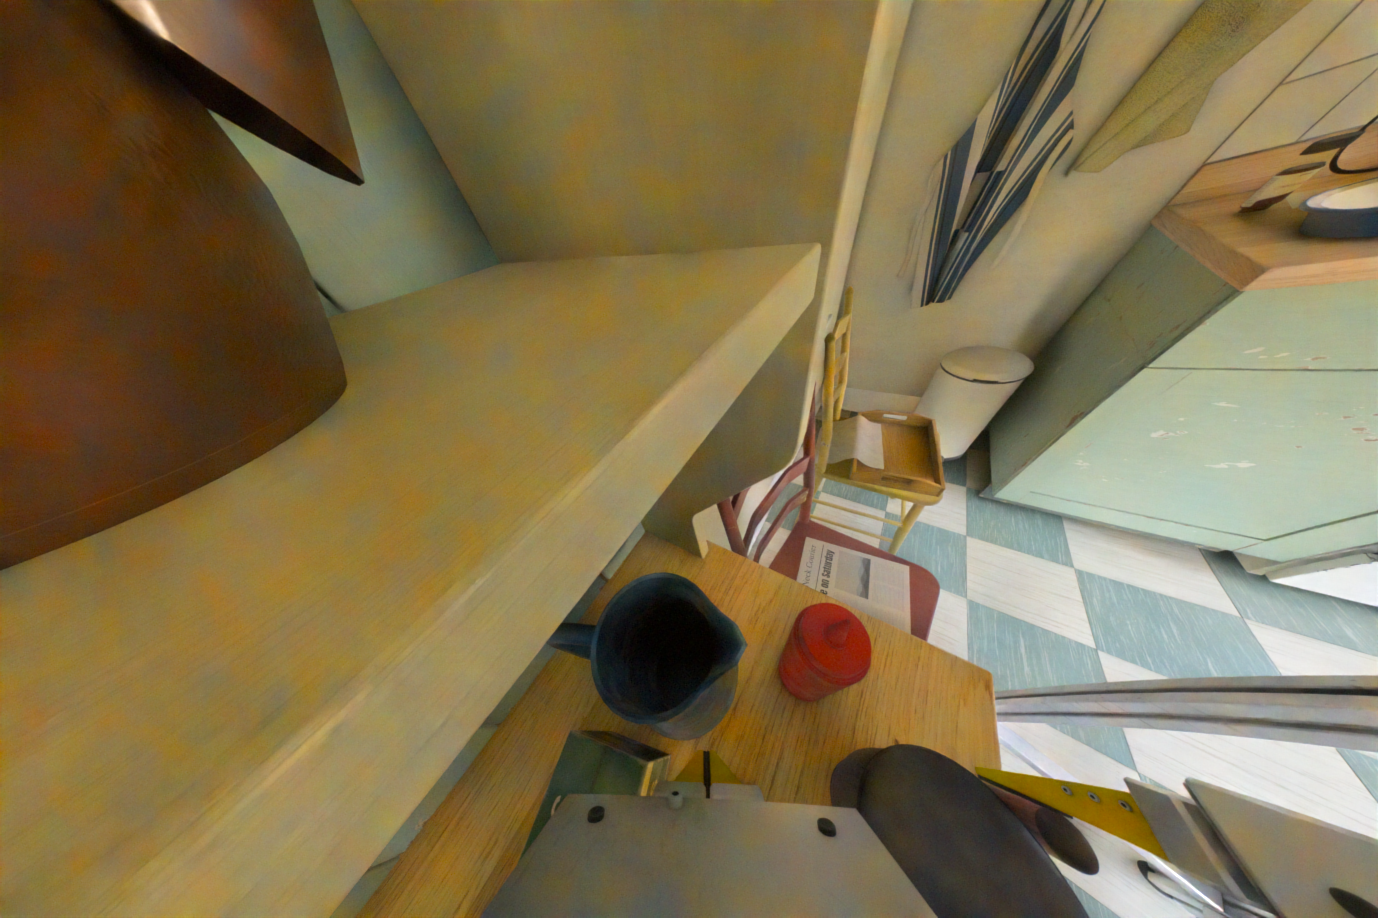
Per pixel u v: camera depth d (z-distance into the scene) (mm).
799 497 793
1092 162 948
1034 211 1084
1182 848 126
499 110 135
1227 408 812
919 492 927
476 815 290
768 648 342
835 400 1178
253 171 60
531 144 137
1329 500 859
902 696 296
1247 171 906
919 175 1149
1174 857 127
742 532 1196
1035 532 1221
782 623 357
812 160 94
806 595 375
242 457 55
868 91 84
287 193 135
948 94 1020
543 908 77
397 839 273
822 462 1013
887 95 1057
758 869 88
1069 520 1235
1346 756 808
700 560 431
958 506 1349
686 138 106
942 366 1324
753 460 211
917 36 987
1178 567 1082
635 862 89
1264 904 120
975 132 981
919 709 288
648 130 111
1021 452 1168
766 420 178
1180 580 1056
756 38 85
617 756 226
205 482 53
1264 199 807
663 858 90
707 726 238
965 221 1162
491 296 131
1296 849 113
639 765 221
